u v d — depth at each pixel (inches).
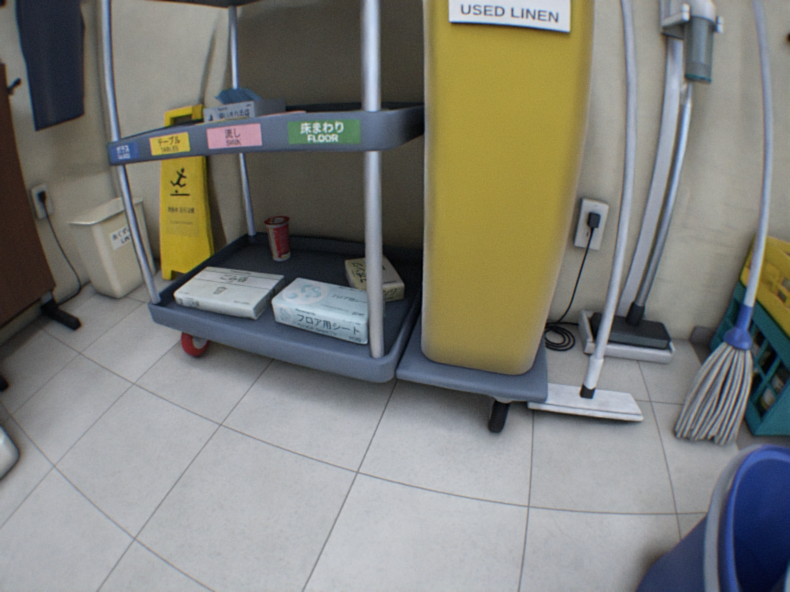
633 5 20.81
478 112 15.82
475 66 14.69
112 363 31.37
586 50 12.90
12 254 28.34
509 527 19.24
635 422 25.43
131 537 16.58
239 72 34.68
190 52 34.55
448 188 18.24
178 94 37.91
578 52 12.91
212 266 37.12
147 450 23.09
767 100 15.22
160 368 31.43
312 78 33.26
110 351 33.00
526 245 18.50
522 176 16.77
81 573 13.09
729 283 29.49
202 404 27.99
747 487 11.32
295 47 31.87
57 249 40.52
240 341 26.17
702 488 18.53
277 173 39.94
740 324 20.00
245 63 33.96
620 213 23.34
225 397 28.92
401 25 28.39
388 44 29.68
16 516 14.47
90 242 38.00
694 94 22.70
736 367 19.79
